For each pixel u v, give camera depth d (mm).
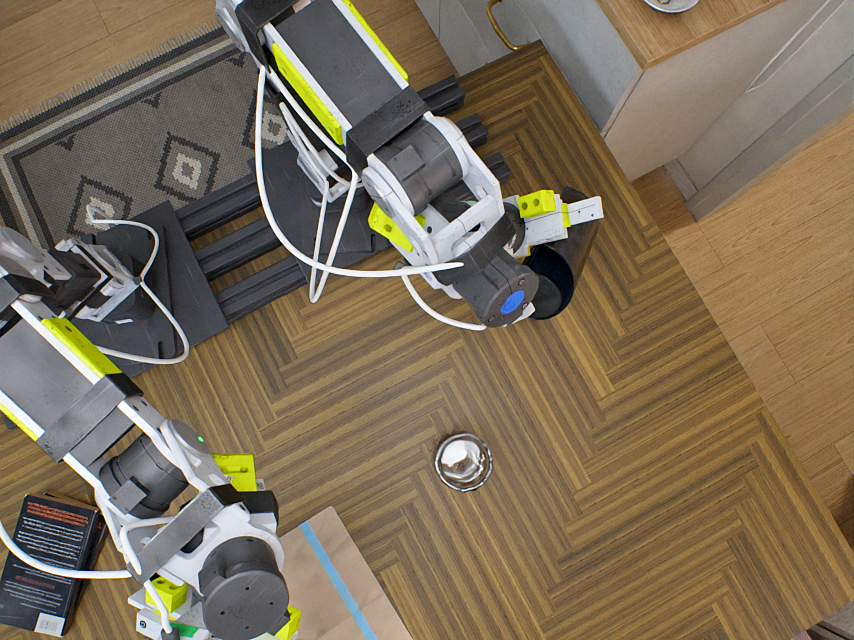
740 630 849
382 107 457
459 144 457
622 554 866
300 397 901
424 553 865
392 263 935
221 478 472
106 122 1750
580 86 1063
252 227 902
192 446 466
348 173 739
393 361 910
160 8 1817
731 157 1453
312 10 458
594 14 915
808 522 873
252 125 1749
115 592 855
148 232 886
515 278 480
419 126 460
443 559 864
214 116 1753
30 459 885
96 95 1764
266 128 1747
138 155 1733
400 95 458
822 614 852
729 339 1656
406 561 864
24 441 889
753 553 866
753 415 899
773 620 851
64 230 1696
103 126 1748
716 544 868
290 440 891
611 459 888
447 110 961
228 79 1773
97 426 450
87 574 438
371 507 876
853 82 1043
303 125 648
